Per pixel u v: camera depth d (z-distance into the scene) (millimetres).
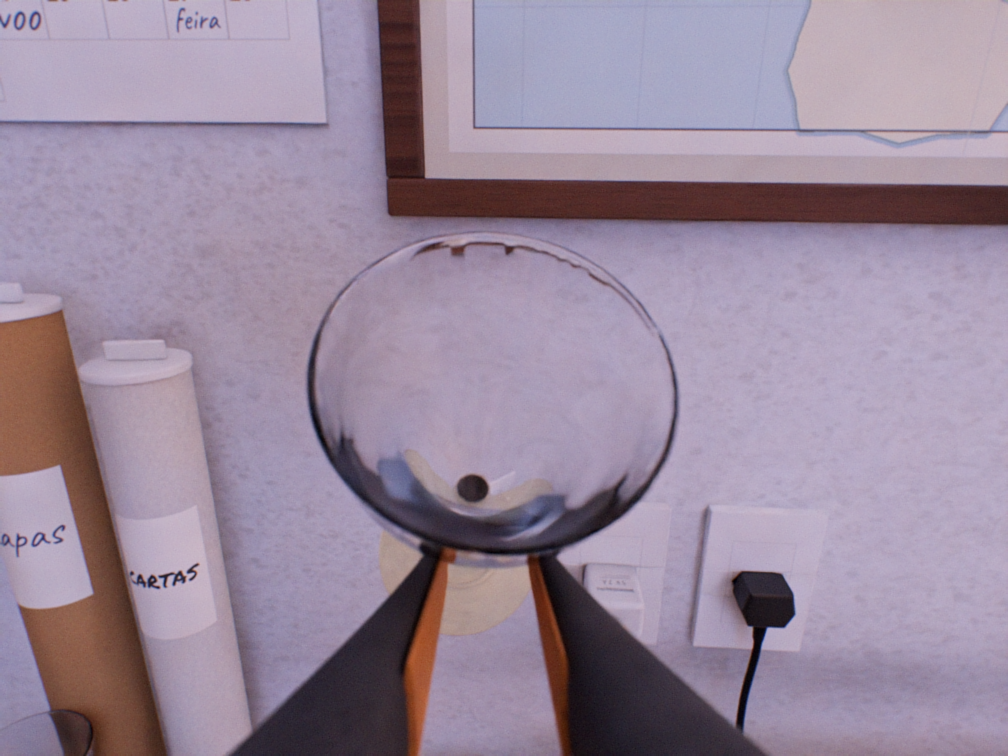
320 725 69
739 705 453
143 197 384
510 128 347
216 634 383
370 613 482
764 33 324
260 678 511
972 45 320
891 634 459
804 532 425
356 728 70
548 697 499
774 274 377
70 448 354
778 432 411
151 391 320
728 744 63
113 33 348
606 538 436
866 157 341
